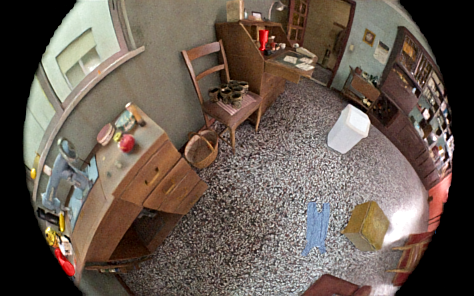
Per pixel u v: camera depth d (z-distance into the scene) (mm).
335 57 2426
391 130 1133
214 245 746
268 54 836
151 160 363
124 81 435
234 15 600
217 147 1132
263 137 1314
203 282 538
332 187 963
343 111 972
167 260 620
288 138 1304
